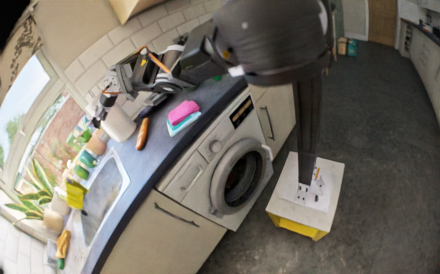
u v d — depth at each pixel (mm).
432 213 625
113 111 569
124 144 665
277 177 1327
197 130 551
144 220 489
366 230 847
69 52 325
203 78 216
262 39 102
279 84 131
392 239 720
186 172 575
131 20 520
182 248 714
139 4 411
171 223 608
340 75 1915
